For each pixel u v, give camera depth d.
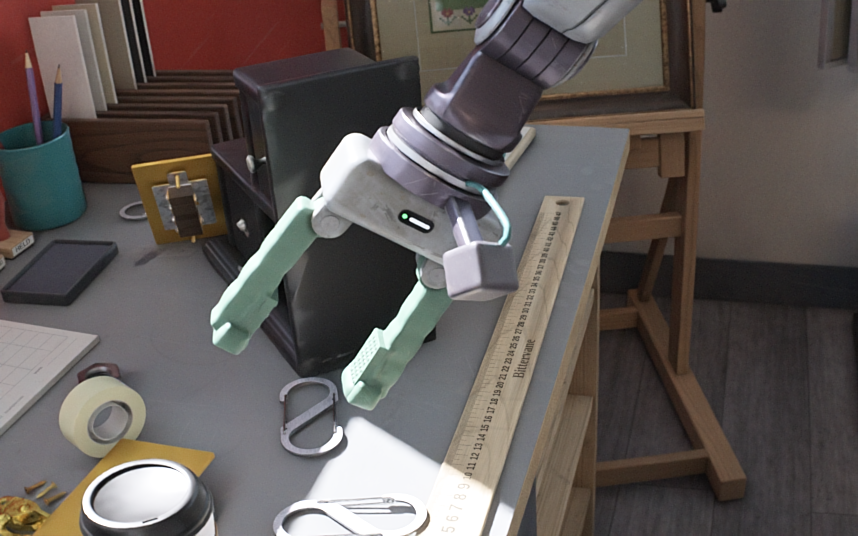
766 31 1.936
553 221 0.946
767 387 1.981
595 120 1.550
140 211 1.037
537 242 0.913
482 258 0.477
